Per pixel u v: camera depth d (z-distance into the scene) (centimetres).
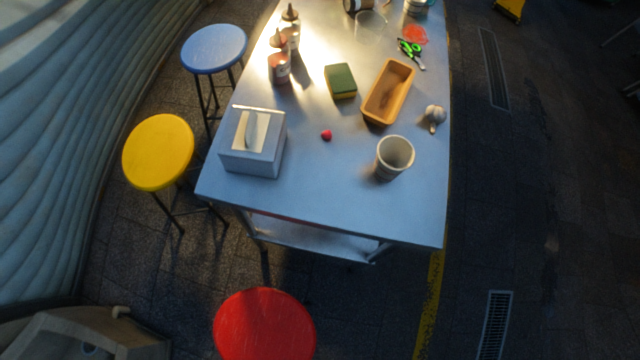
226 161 63.1
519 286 160.2
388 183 70.9
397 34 90.3
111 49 130.8
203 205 163.5
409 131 76.7
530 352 142.8
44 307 108.4
